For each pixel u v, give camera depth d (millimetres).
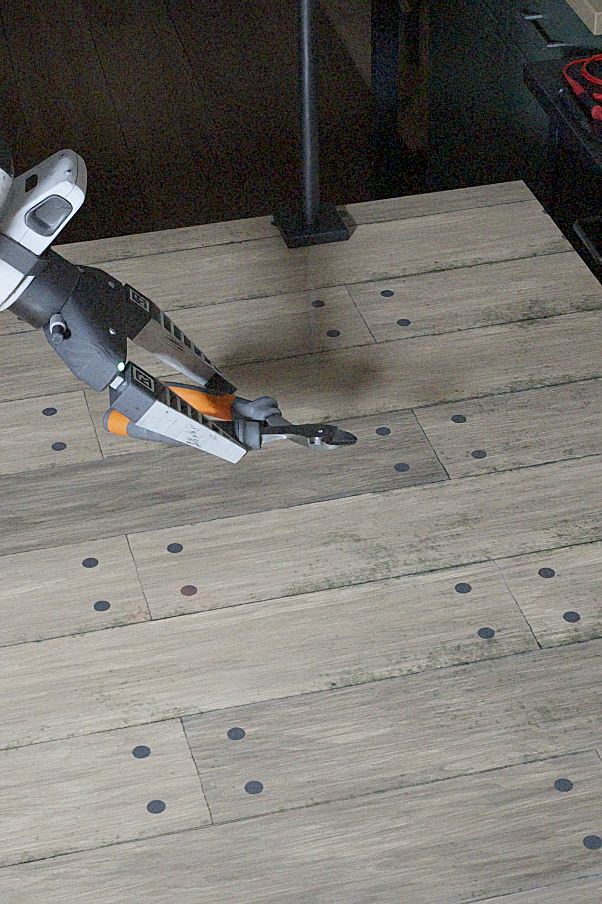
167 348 1444
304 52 1739
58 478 1538
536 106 2695
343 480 1529
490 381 1638
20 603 1414
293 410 1609
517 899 1178
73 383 1648
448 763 1273
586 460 1544
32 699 1331
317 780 1263
